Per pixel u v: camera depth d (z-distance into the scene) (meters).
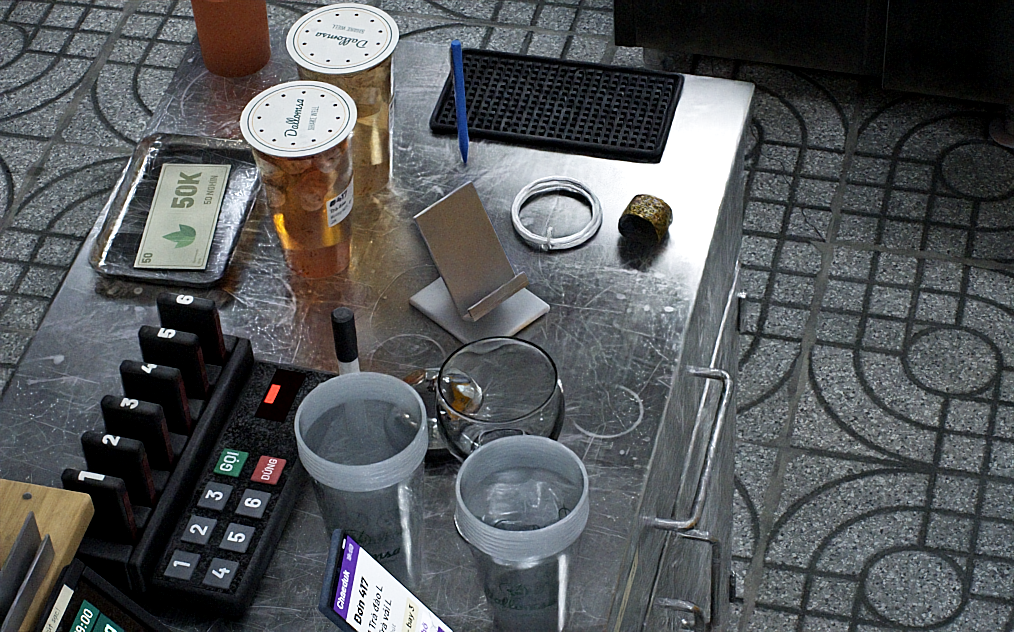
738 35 3.501
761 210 3.445
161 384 1.845
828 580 2.962
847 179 3.484
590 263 2.061
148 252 2.090
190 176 2.159
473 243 1.992
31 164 3.596
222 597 1.787
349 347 1.849
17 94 3.718
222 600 1.787
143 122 3.652
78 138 3.634
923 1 3.339
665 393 1.949
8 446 1.941
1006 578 2.948
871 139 3.544
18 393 1.983
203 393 1.904
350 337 1.842
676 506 2.134
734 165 2.151
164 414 1.871
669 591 2.164
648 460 1.899
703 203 2.108
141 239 2.106
